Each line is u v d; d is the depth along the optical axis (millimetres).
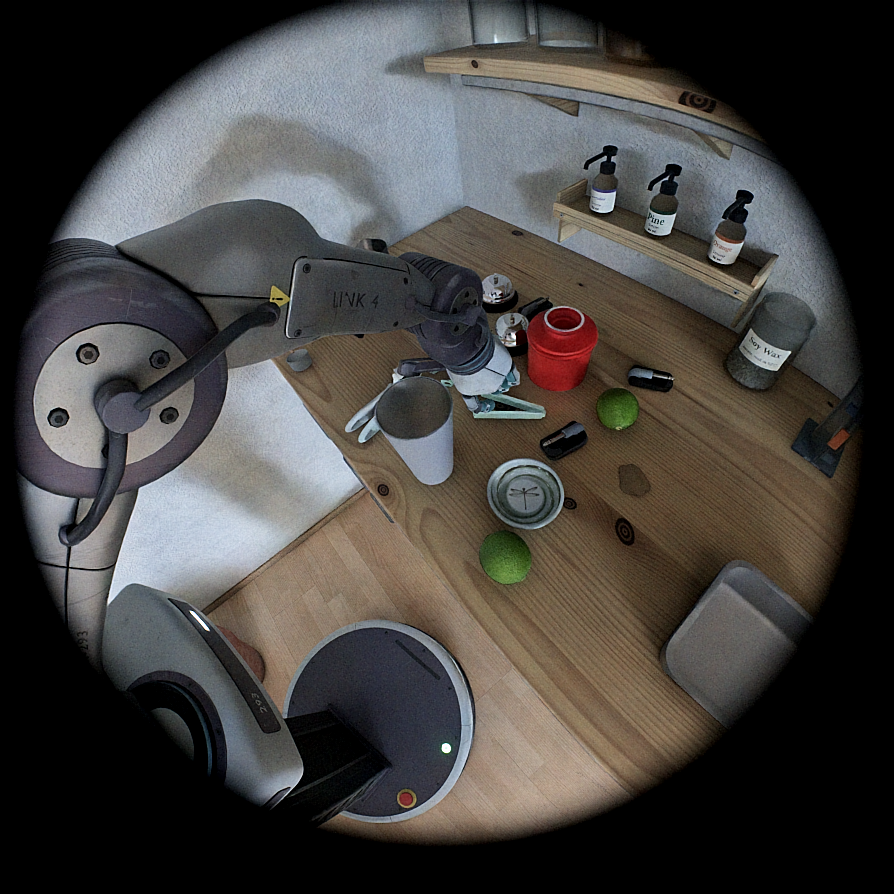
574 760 933
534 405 551
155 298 112
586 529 453
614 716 338
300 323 176
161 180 538
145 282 109
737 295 481
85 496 119
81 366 101
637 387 561
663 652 348
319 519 1434
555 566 434
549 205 760
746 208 469
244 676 338
